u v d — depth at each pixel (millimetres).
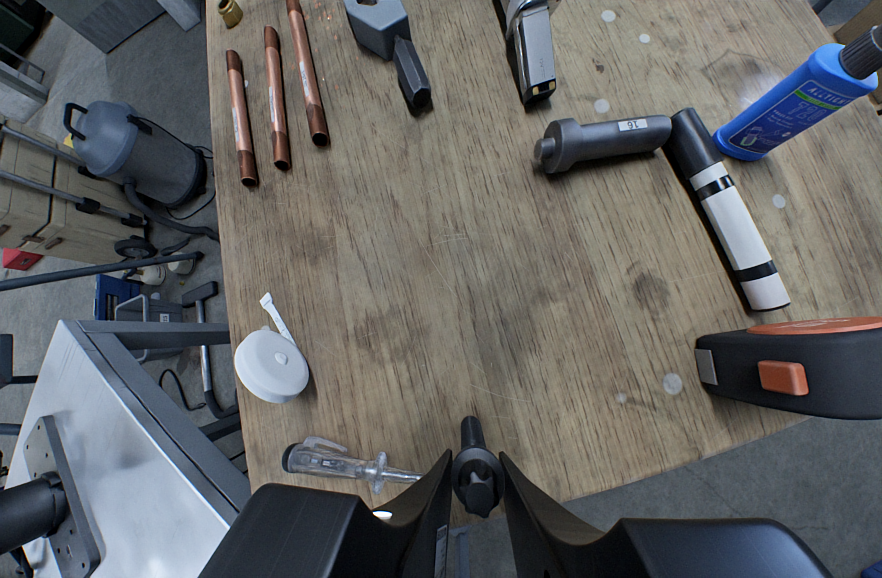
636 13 178
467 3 206
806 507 675
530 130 181
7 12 1805
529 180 177
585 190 169
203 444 264
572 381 155
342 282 193
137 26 1614
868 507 630
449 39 204
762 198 147
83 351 269
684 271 151
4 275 1618
